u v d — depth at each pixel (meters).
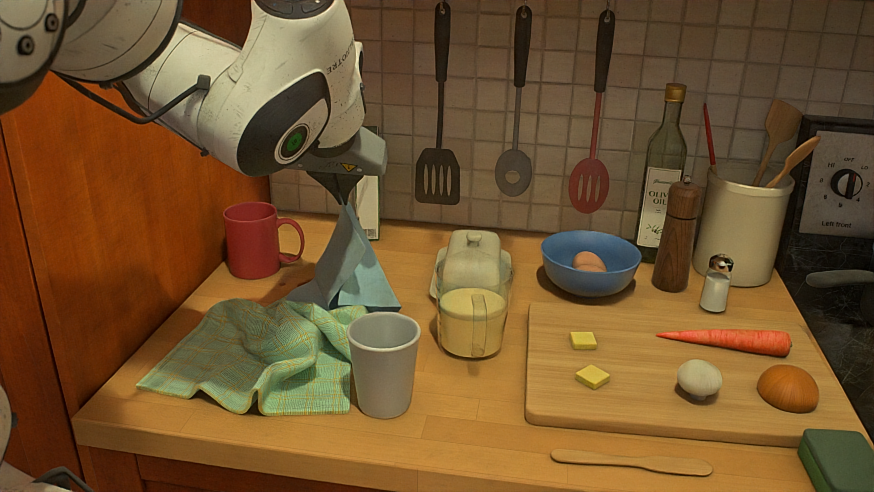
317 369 0.898
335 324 0.898
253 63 0.604
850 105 1.136
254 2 0.607
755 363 0.908
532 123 1.230
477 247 1.100
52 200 0.751
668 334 0.954
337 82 0.672
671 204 1.070
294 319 0.873
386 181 1.317
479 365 0.924
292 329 0.860
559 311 1.017
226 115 0.603
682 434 0.797
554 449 0.782
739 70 1.142
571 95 1.202
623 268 1.123
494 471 0.749
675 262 1.093
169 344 0.947
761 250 1.107
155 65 0.619
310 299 1.001
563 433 0.806
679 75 1.160
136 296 0.933
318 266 0.987
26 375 0.819
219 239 1.166
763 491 0.727
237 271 1.116
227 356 0.909
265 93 0.604
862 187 1.117
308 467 0.774
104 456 0.839
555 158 1.250
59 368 0.807
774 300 1.098
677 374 0.838
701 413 0.814
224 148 0.616
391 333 0.846
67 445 0.856
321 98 0.636
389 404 0.810
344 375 0.887
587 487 0.730
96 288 0.843
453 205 1.315
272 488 0.815
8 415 0.345
